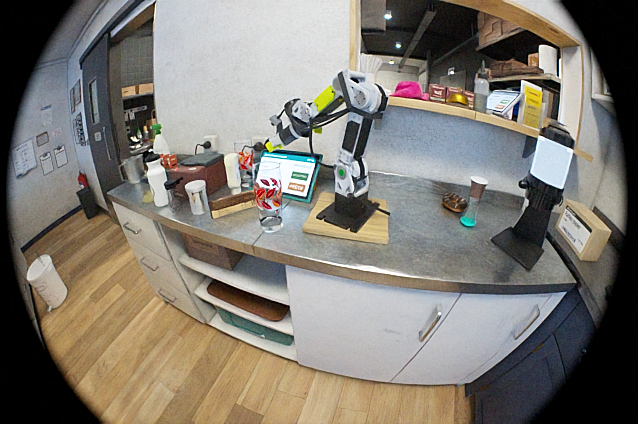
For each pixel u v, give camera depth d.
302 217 0.643
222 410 0.642
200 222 0.599
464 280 0.394
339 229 0.558
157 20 0.785
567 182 0.545
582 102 0.361
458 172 0.749
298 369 0.920
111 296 1.090
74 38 0.940
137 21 0.875
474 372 0.571
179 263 0.819
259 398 0.744
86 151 1.758
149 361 0.768
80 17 0.677
